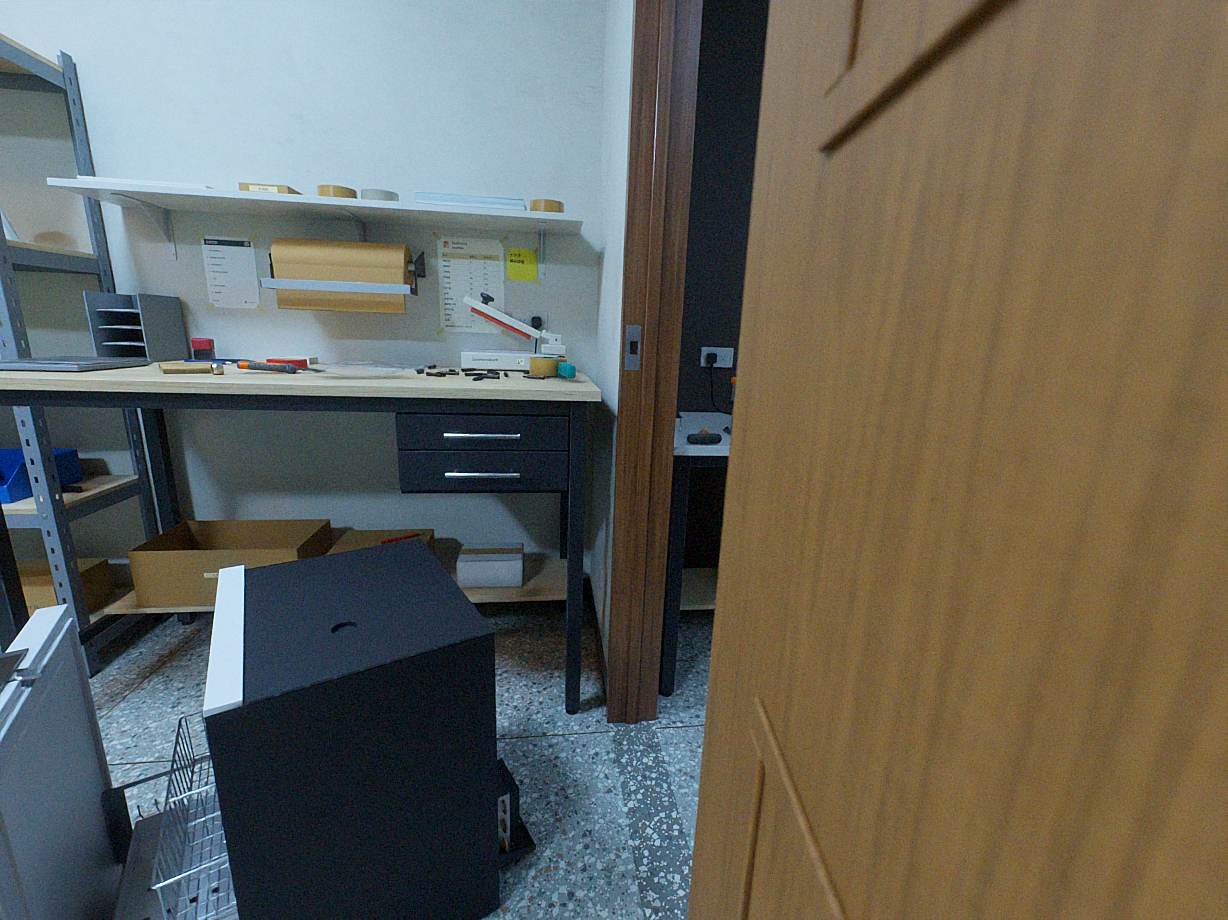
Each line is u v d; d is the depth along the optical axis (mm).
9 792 618
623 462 1257
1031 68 100
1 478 1620
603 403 1615
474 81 1603
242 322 1677
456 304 1747
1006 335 104
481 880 918
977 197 114
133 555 1467
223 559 1502
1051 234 94
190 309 1649
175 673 1562
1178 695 70
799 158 231
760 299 286
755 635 272
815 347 204
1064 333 90
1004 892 99
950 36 122
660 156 1098
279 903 724
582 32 1610
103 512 1757
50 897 683
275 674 704
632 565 1324
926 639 126
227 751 646
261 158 1578
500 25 1578
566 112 1656
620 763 1296
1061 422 90
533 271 1754
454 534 1935
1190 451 70
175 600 1512
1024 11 102
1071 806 86
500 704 1484
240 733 650
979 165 114
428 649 772
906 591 135
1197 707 68
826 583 185
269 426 1762
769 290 270
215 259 1624
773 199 269
